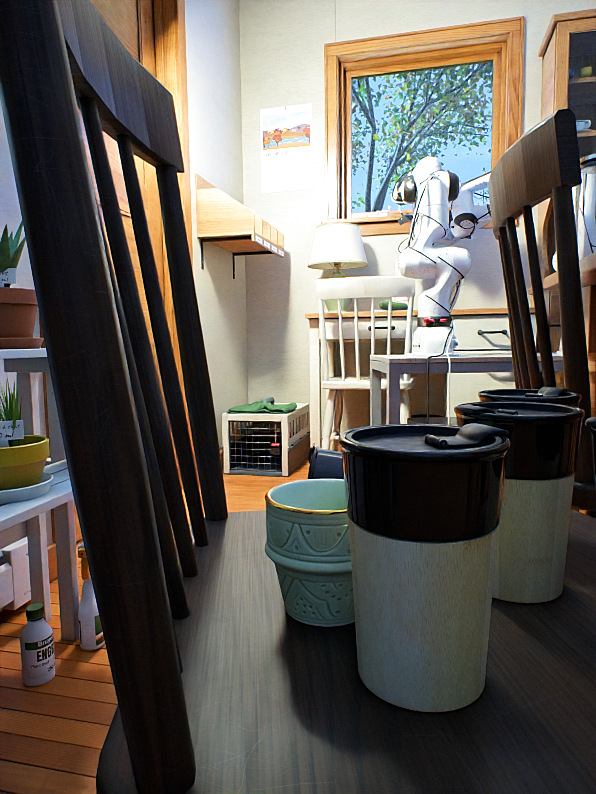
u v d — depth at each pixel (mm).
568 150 621
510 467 360
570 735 249
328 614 342
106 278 193
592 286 1045
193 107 2352
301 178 2912
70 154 182
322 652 317
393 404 1842
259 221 2452
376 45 2749
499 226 856
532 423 351
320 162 2885
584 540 486
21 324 1038
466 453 243
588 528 516
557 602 373
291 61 2868
